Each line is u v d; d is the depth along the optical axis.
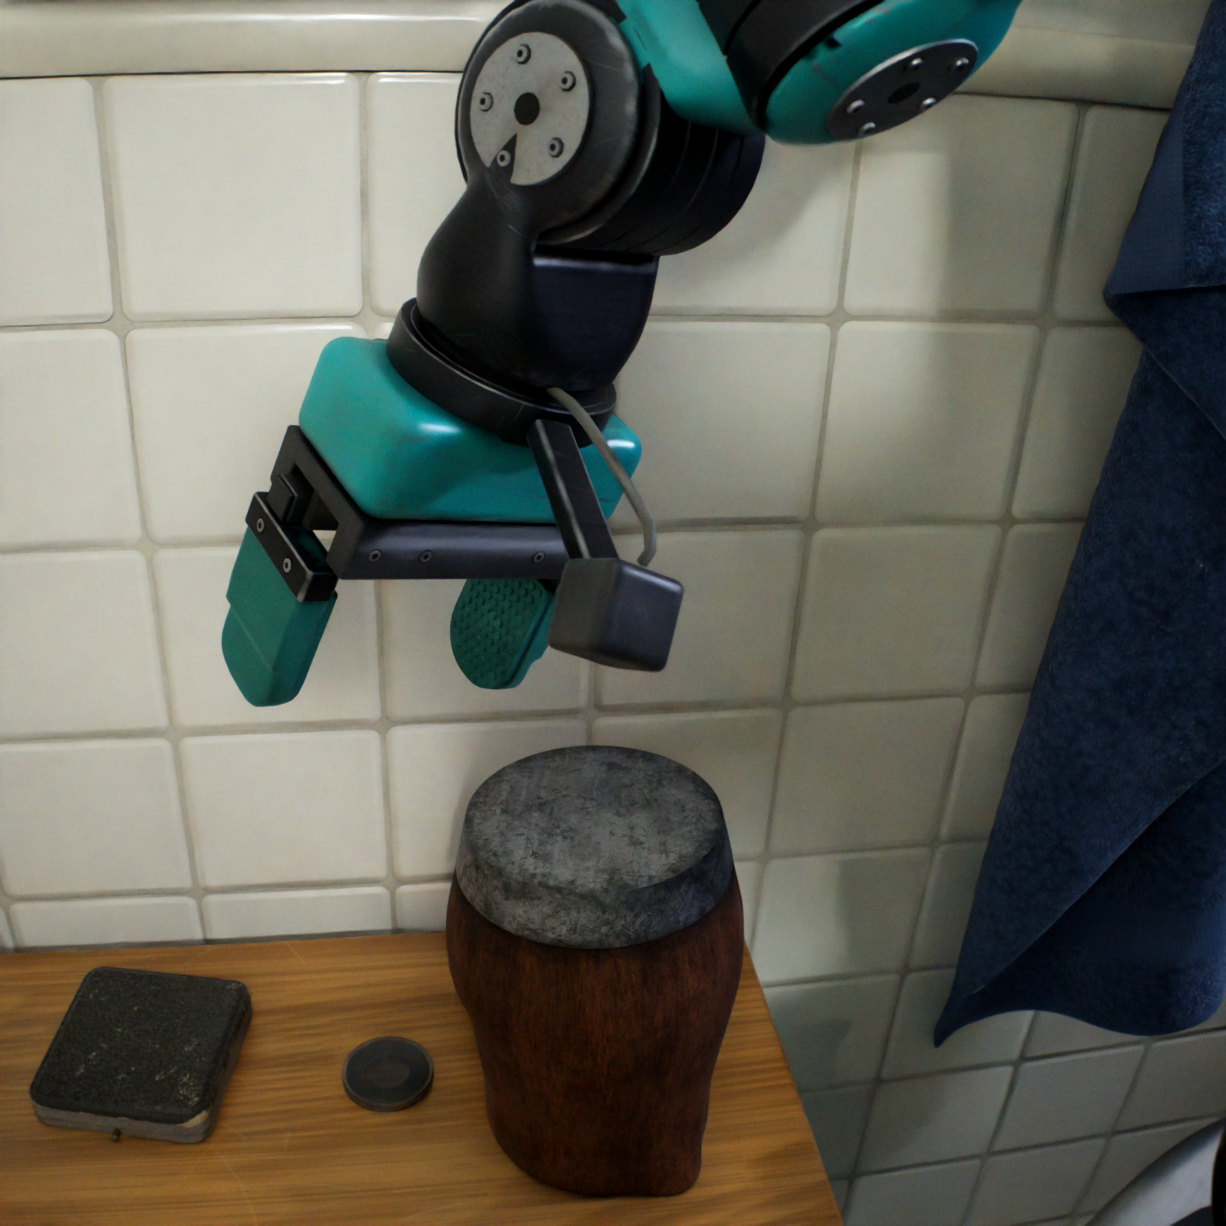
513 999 0.526
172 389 0.577
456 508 0.382
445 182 0.552
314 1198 0.575
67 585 0.615
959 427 0.650
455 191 0.555
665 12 0.314
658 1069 0.540
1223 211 0.539
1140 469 0.633
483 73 0.336
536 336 0.355
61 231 0.535
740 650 0.695
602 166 0.325
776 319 0.607
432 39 0.515
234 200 0.541
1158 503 0.635
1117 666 0.676
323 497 0.381
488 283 0.347
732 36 0.304
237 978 0.691
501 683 0.465
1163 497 0.633
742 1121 0.626
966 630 0.713
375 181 0.547
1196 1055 0.950
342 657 0.659
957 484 0.666
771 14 0.289
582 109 0.320
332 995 0.685
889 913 0.812
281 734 0.676
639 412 0.619
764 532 0.662
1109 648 0.673
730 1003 0.562
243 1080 0.632
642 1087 0.544
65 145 0.518
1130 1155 1.004
